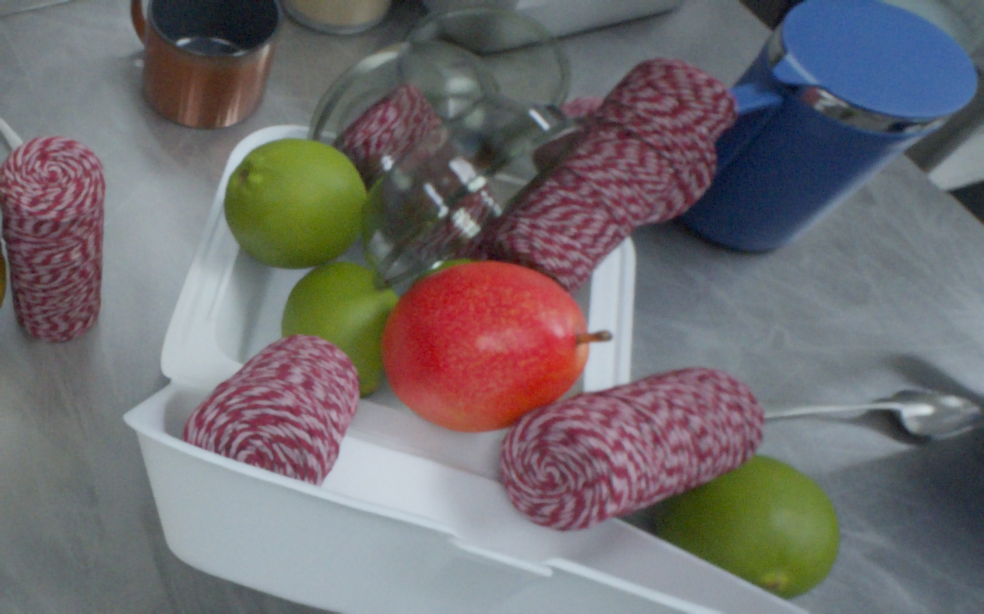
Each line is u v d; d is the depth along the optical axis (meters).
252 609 0.365
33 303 0.403
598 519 0.293
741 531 0.328
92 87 0.520
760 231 0.443
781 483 0.331
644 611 0.181
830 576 0.373
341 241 0.374
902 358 0.428
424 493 0.344
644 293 0.447
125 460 0.399
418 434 0.360
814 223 0.441
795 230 0.441
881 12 0.399
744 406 0.318
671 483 0.302
